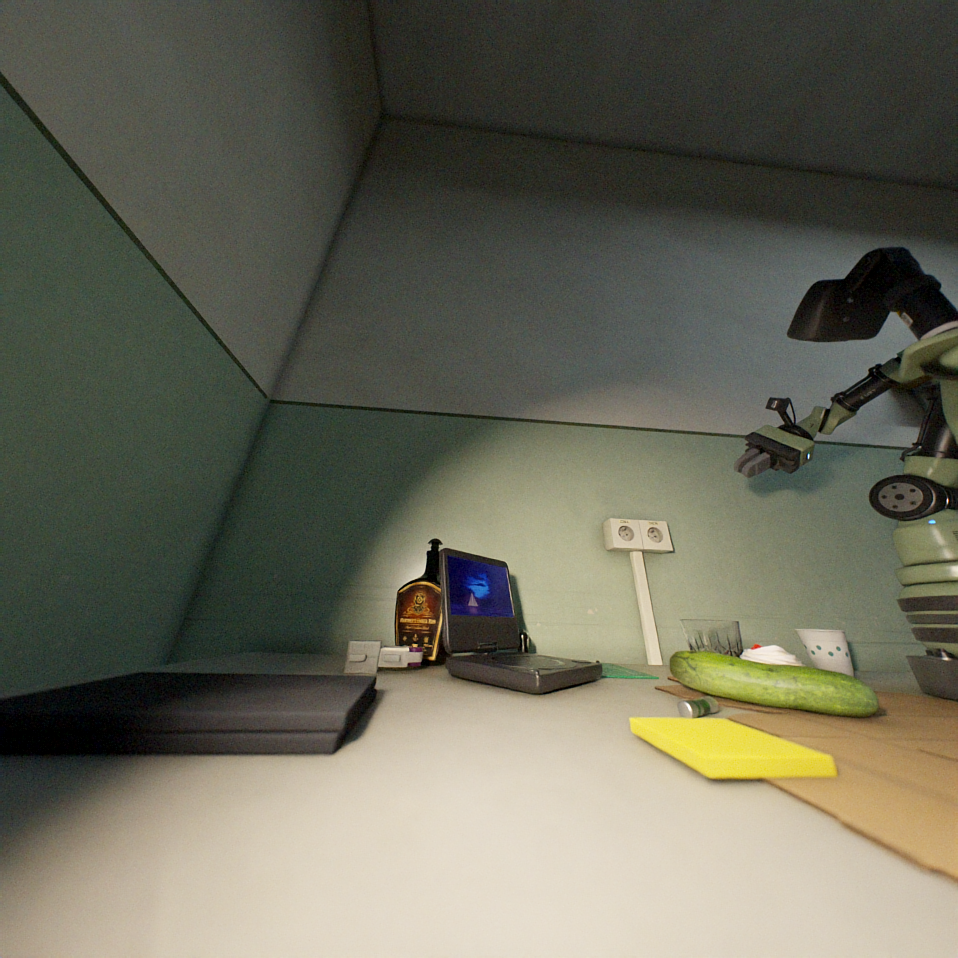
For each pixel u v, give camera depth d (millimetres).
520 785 160
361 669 452
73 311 445
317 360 984
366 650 462
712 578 789
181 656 636
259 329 842
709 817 139
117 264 496
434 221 1355
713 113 1690
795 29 1445
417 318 1097
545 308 1172
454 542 777
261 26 774
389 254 1235
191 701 208
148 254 542
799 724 272
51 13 403
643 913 91
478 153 1649
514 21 1451
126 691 226
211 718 187
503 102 1680
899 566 843
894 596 807
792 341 1203
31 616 422
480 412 949
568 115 1715
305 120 992
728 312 1248
